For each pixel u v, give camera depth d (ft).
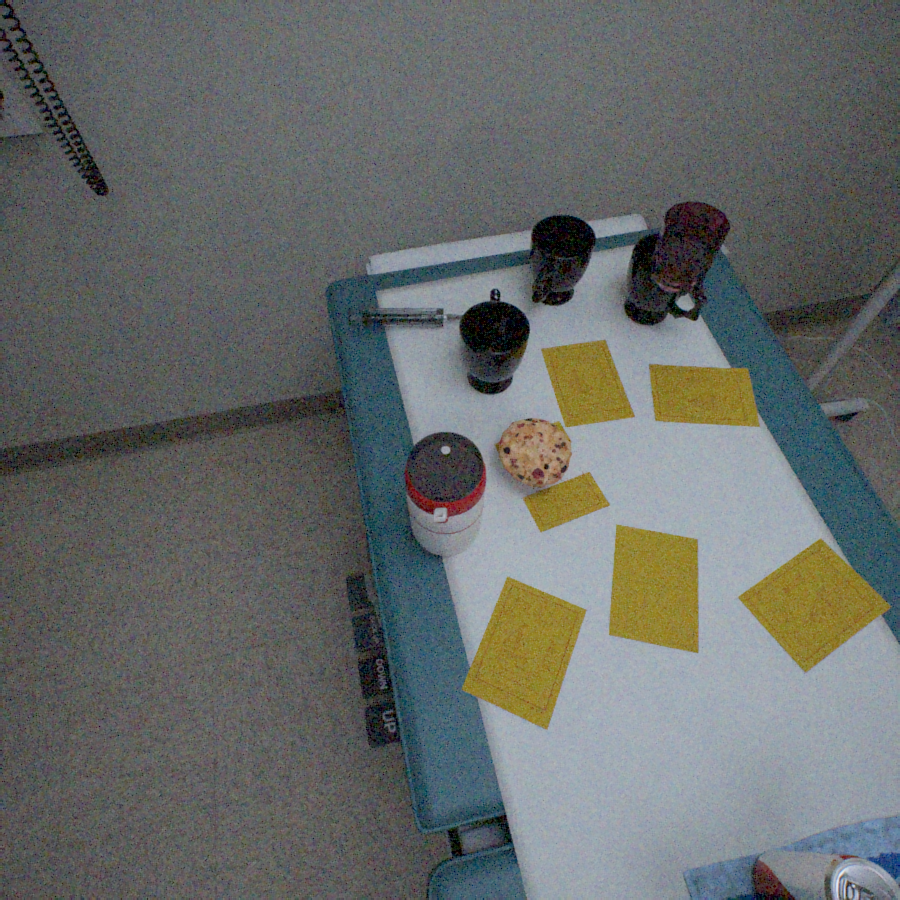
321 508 5.585
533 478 2.713
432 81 3.641
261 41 3.287
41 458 5.711
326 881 4.232
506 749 2.348
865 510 2.839
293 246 4.375
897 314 4.384
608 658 2.512
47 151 3.522
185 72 3.333
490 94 3.780
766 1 3.708
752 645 2.540
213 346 5.011
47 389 5.025
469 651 2.524
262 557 5.356
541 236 3.329
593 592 2.646
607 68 3.812
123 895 4.207
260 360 5.261
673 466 2.949
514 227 4.662
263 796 4.474
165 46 3.219
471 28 3.454
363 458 2.984
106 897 4.203
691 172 4.608
